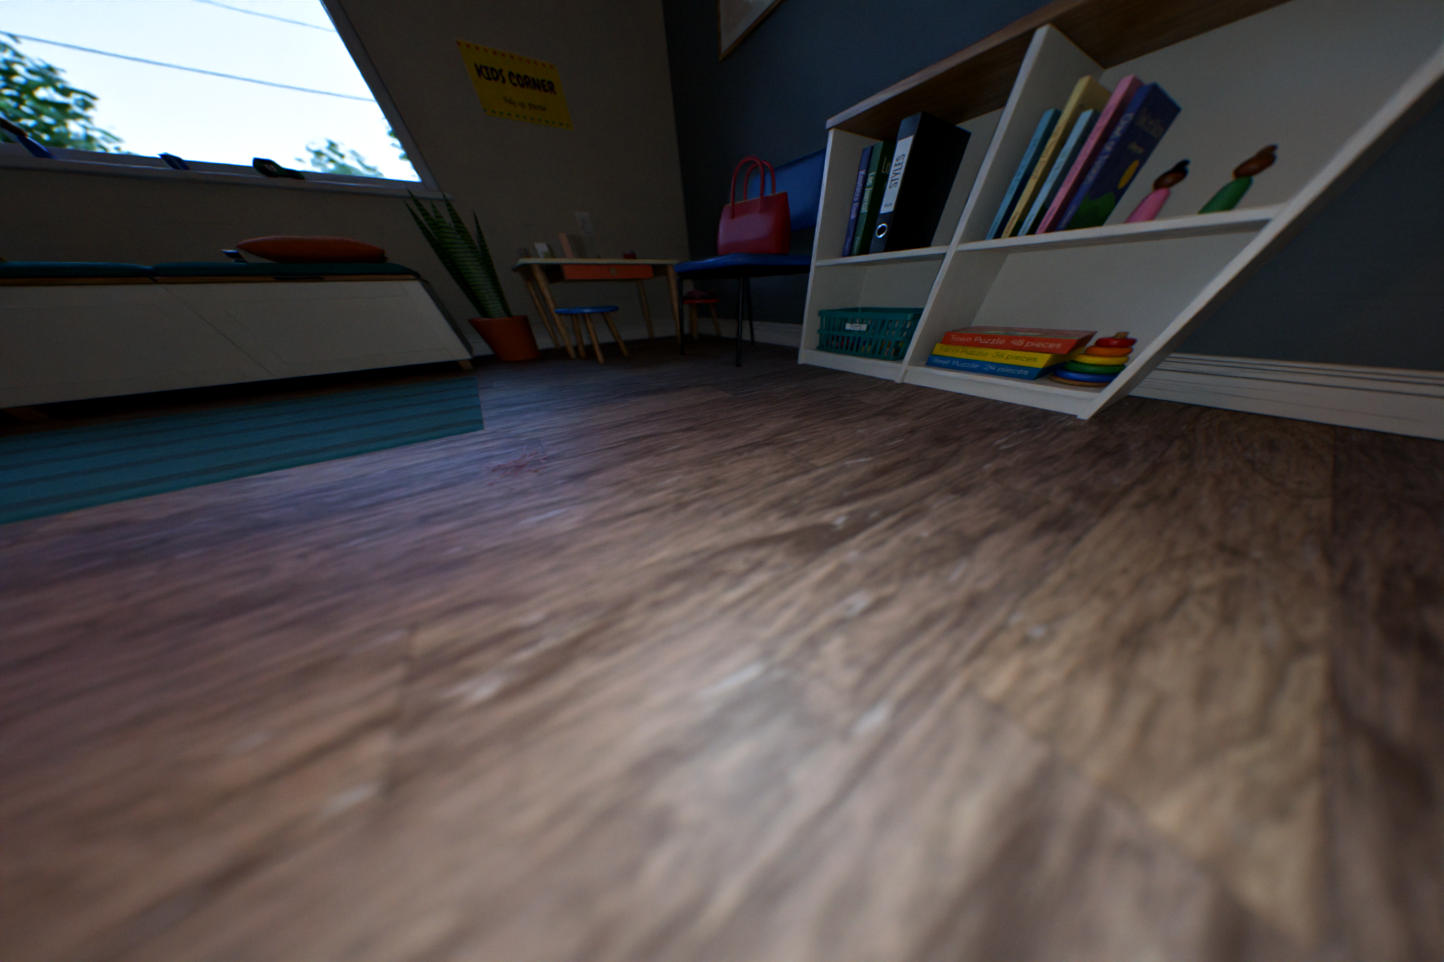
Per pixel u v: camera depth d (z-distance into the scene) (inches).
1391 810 6.78
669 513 16.83
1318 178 15.30
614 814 7.13
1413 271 19.28
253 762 8.18
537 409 33.49
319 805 7.43
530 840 6.84
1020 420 26.25
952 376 32.59
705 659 10.07
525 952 5.67
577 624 11.31
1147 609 11.04
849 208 36.75
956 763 7.69
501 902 6.15
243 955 5.74
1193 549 13.36
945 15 29.00
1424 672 9.04
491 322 54.26
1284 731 8.00
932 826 6.81
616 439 25.75
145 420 34.51
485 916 6.01
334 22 40.00
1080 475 18.65
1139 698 8.73
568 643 10.70
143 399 43.75
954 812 6.98
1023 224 24.31
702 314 85.17
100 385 36.46
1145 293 26.76
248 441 27.88
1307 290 21.99
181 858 6.79
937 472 19.51
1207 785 7.20
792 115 43.54
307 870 6.58
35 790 7.85
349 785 7.73
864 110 27.86
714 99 52.01
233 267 36.03
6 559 15.48
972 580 12.37
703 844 6.70
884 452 22.09
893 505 16.75
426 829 7.03
